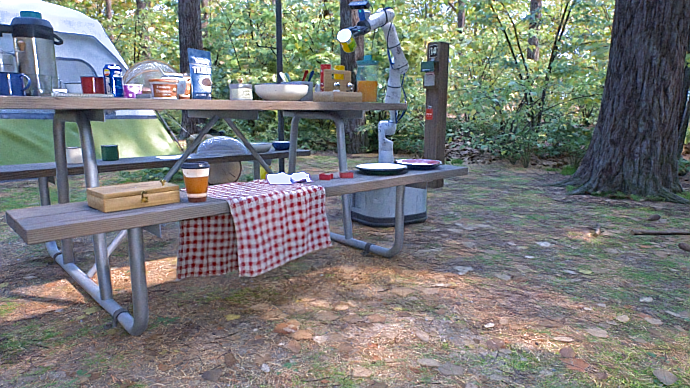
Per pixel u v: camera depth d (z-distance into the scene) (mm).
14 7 5160
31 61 1859
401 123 7559
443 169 2219
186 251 1683
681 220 3118
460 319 1632
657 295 1858
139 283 1410
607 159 4015
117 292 1857
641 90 3814
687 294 1868
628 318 1644
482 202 3688
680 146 5476
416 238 2657
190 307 1720
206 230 1725
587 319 1641
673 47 3687
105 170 2343
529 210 3400
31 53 1855
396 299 1804
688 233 2759
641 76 3787
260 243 1511
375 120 7942
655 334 1531
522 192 4148
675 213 3334
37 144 4888
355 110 2393
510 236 2706
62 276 2032
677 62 3720
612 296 1843
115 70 1700
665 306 1753
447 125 8917
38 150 4887
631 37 3809
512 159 6154
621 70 3905
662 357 1393
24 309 1699
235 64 12818
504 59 7517
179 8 10469
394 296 1824
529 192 4152
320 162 6354
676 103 3832
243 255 1498
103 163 2386
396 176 1981
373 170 1989
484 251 2416
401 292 1868
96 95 1540
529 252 2408
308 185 1717
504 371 1311
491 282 1983
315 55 9264
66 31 5447
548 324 1599
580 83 6815
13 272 2078
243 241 1492
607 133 4045
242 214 1467
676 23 3665
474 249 2452
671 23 3654
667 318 1656
